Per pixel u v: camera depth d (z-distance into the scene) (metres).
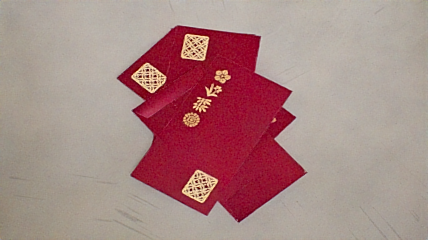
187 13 0.950
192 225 0.877
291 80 0.925
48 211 0.881
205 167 0.887
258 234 0.874
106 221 0.878
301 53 0.935
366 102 0.917
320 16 0.948
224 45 0.932
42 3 0.953
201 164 0.888
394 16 0.948
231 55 0.928
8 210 0.882
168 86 0.914
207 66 0.924
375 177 0.892
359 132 0.907
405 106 0.916
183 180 0.884
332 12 0.950
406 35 0.941
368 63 0.931
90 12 0.950
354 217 0.879
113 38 0.940
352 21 0.947
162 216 0.879
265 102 0.906
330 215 0.880
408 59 0.933
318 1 0.954
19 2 0.954
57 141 0.904
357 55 0.934
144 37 0.941
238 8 0.952
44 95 0.920
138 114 0.905
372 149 0.901
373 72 0.928
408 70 0.929
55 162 0.897
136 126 0.909
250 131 0.898
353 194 0.886
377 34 0.942
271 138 0.898
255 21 0.947
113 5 0.953
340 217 0.879
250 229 0.875
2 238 0.873
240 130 0.898
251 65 0.925
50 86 0.923
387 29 0.944
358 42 0.939
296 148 0.902
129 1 0.954
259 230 0.875
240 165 0.887
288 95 0.908
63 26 0.945
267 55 0.934
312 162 0.897
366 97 0.919
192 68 0.921
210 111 0.904
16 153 0.900
